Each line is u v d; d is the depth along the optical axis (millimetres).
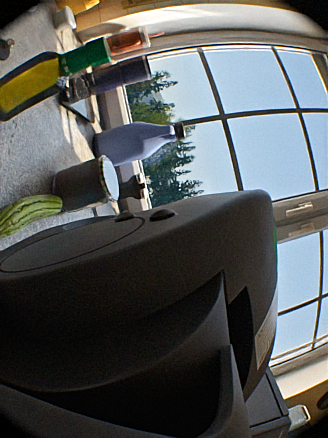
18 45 250
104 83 655
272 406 348
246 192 60
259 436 282
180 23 643
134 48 658
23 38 260
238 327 64
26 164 304
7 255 52
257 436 281
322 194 789
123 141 643
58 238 57
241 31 685
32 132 326
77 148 527
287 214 757
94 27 564
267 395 390
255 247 57
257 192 63
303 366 918
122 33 606
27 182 304
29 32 276
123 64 626
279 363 953
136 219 56
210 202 55
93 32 594
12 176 266
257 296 60
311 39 646
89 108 604
